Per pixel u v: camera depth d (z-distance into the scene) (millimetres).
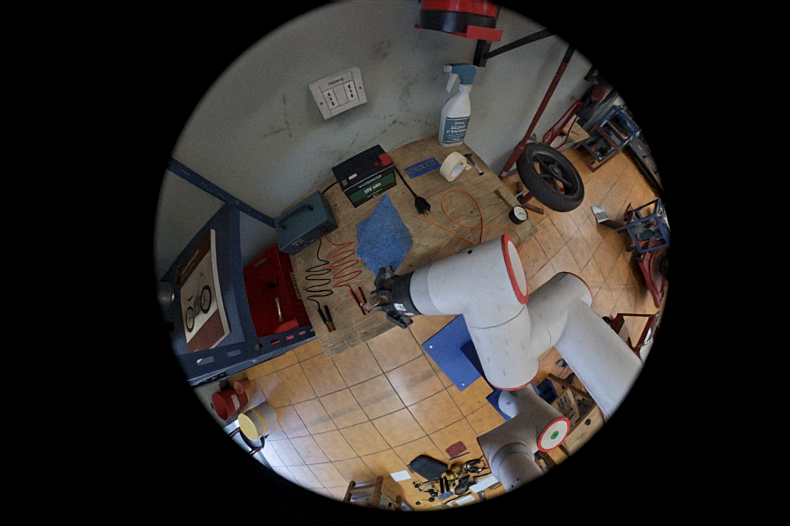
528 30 197
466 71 258
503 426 272
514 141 810
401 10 138
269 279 619
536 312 153
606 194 1319
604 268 1064
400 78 286
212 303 192
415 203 419
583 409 683
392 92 315
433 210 433
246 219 380
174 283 222
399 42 201
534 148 833
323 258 406
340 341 347
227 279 223
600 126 1033
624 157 1600
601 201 1284
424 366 957
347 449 741
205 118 127
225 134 176
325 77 209
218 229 259
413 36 195
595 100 444
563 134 867
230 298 213
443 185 455
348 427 810
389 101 337
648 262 845
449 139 462
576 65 320
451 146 496
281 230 358
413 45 215
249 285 536
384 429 811
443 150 497
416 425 820
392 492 591
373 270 363
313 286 383
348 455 721
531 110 574
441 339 995
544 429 201
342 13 115
